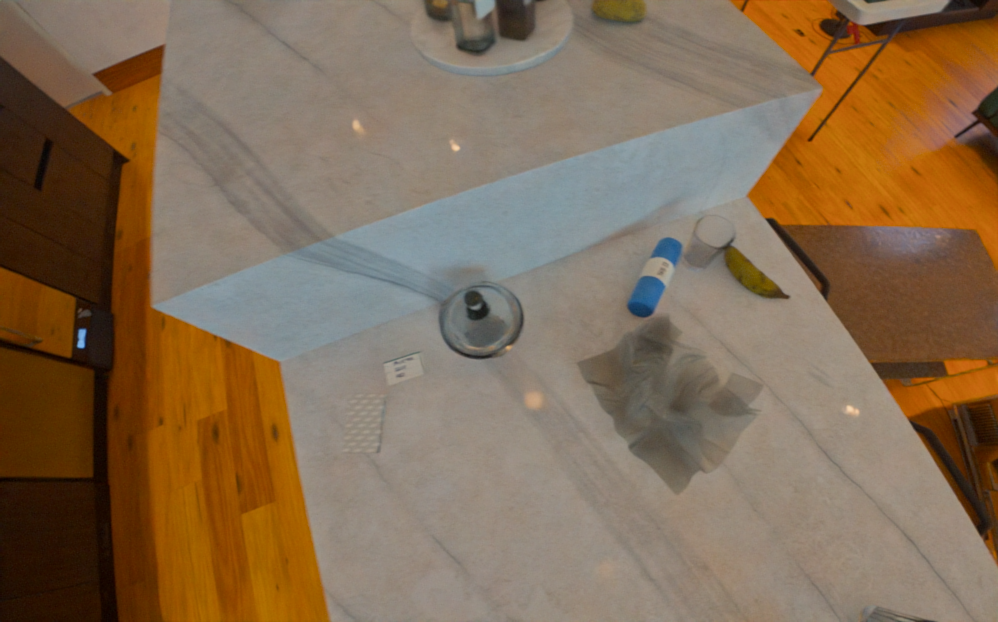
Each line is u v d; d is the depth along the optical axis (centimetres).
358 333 60.2
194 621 120.4
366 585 48.1
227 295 41.1
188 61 52.7
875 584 46.2
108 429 143.9
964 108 196.0
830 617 45.2
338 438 54.6
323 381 57.6
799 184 176.3
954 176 177.9
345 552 49.4
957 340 100.9
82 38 188.9
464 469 52.7
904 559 47.1
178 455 139.8
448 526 50.3
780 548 48.2
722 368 56.7
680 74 47.5
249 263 39.1
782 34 218.1
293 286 44.4
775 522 49.3
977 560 46.5
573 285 62.0
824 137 187.0
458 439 54.2
